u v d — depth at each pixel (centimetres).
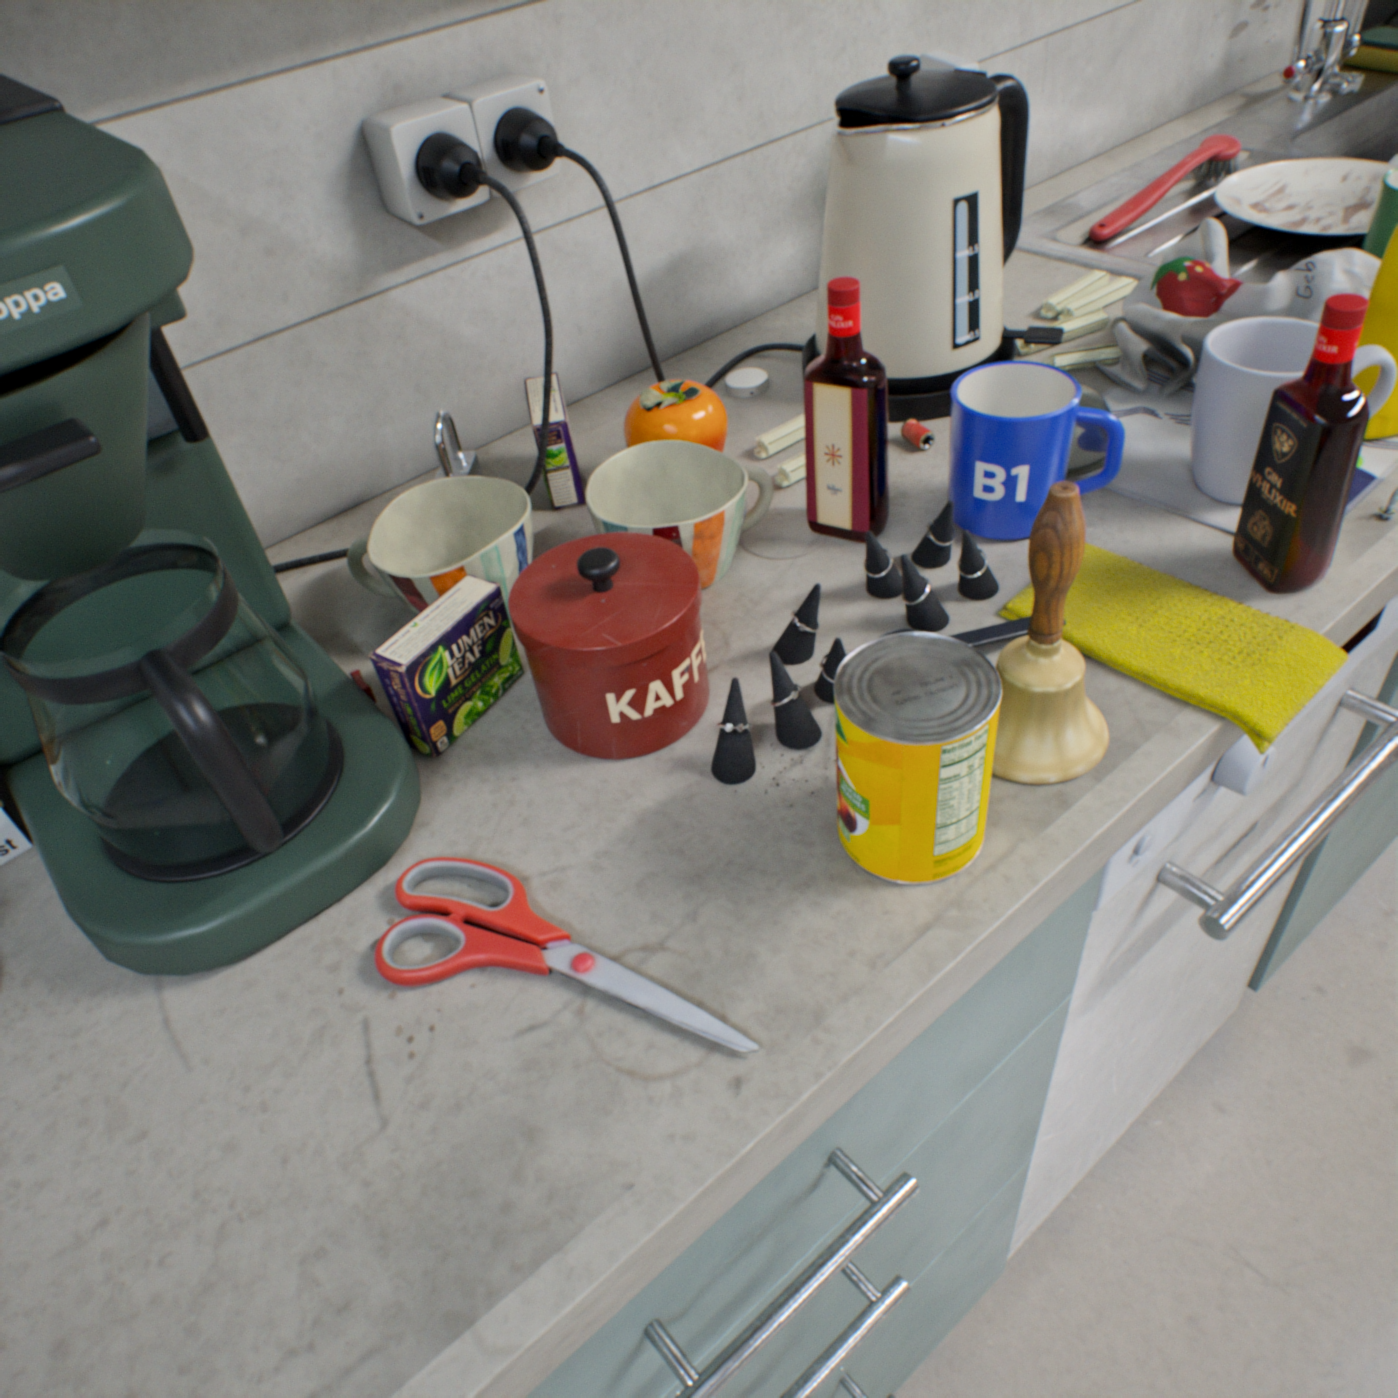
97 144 41.7
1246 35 134.7
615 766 61.7
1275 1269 119.3
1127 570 68.7
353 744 59.6
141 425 43.8
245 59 66.9
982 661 49.7
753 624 69.8
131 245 37.5
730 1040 47.5
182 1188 46.0
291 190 72.3
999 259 83.3
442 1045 49.6
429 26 72.9
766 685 65.3
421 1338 40.5
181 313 48.3
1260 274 99.9
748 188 96.6
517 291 86.7
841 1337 64.4
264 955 54.6
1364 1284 117.2
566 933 52.3
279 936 54.2
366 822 55.2
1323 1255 119.8
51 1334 42.2
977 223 79.2
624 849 57.1
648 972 51.3
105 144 41.6
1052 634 54.1
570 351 92.8
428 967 51.6
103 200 36.4
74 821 57.6
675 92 87.3
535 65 78.8
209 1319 41.9
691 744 62.3
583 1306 41.4
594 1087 47.2
